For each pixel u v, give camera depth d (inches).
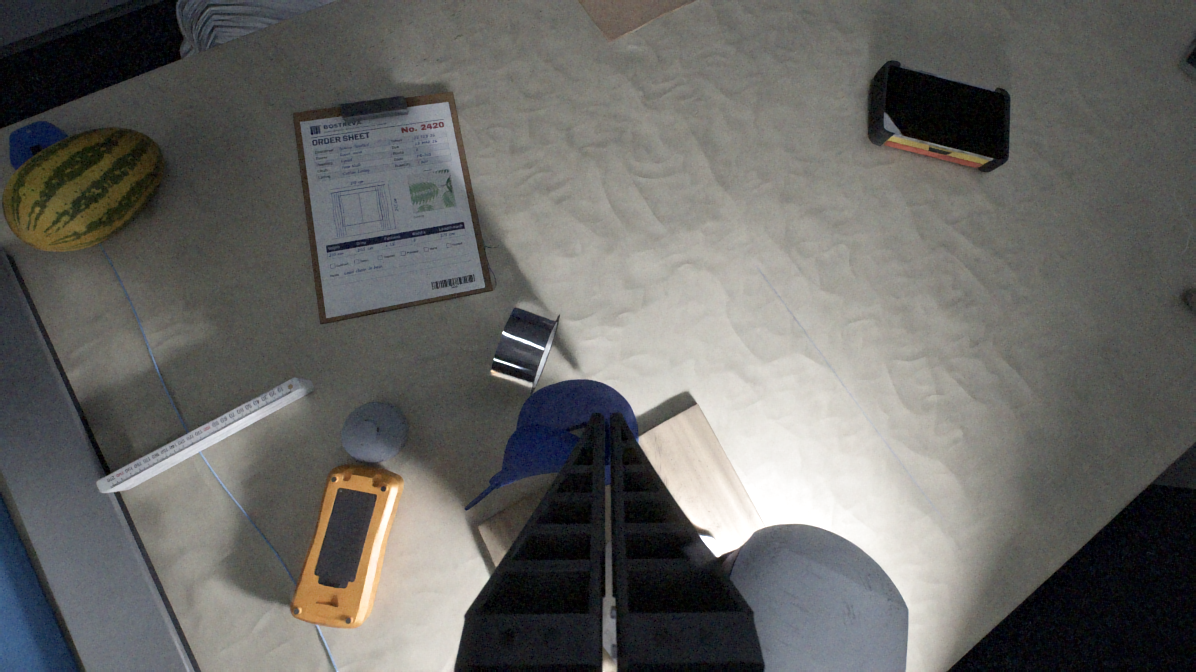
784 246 29.08
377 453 23.28
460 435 24.85
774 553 11.32
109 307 24.43
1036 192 31.87
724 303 27.91
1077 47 34.99
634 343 26.86
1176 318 30.90
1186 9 36.97
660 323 27.26
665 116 30.16
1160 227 32.30
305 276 25.76
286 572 22.76
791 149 30.60
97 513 21.75
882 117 30.12
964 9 34.62
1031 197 31.75
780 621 10.31
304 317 25.31
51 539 21.36
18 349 22.86
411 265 26.23
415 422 24.76
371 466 24.11
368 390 24.85
